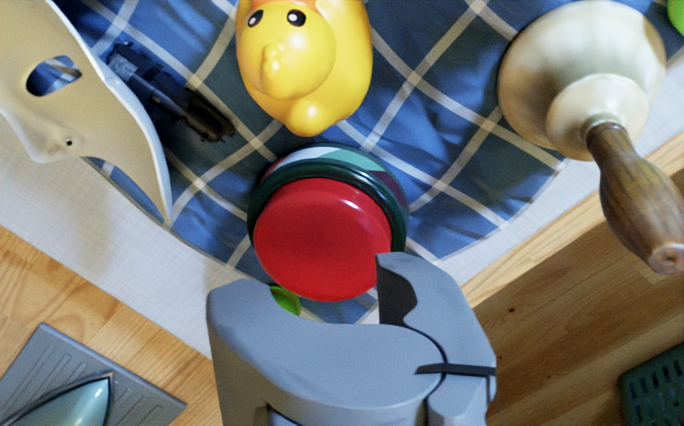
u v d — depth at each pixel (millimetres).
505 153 366
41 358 576
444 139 367
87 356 568
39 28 341
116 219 440
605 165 247
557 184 373
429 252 414
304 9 279
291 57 270
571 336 1585
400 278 241
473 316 206
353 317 456
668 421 1677
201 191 415
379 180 363
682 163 390
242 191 410
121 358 572
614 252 1431
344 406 168
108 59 359
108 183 423
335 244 358
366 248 358
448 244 408
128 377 576
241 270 448
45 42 345
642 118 287
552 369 1657
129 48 352
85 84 352
